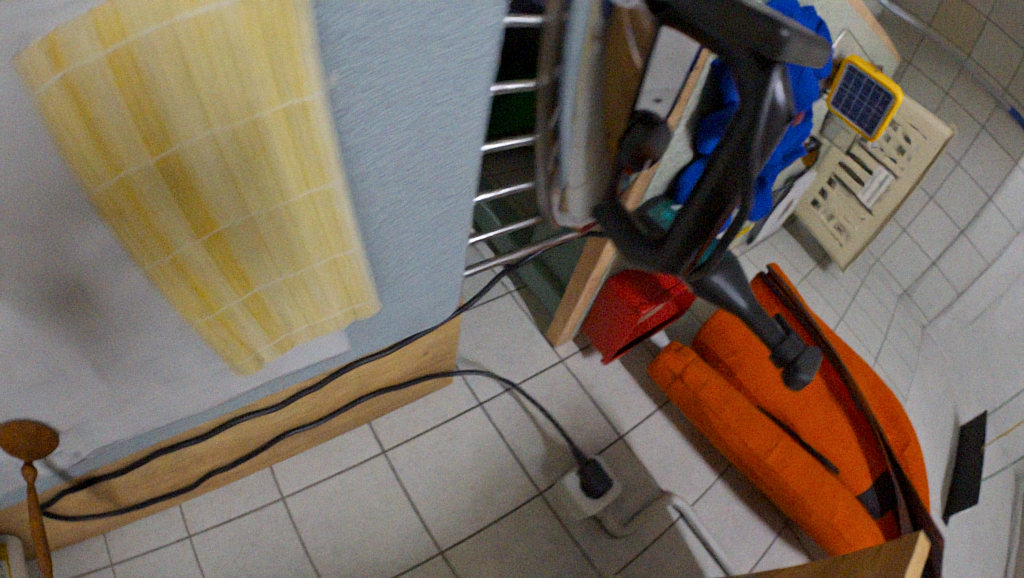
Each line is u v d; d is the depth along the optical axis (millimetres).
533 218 356
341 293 256
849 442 475
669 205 420
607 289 533
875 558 209
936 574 344
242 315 213
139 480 296
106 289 147
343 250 229
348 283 252
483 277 711
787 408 512
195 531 370
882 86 346
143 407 214
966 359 800
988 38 435
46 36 54
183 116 117
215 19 99
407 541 435
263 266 202
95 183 105
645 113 224
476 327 645
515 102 920
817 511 385
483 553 442
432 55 177
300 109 152
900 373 771
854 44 434
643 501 513
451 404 559
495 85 224
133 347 181
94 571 277
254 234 183
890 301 962
